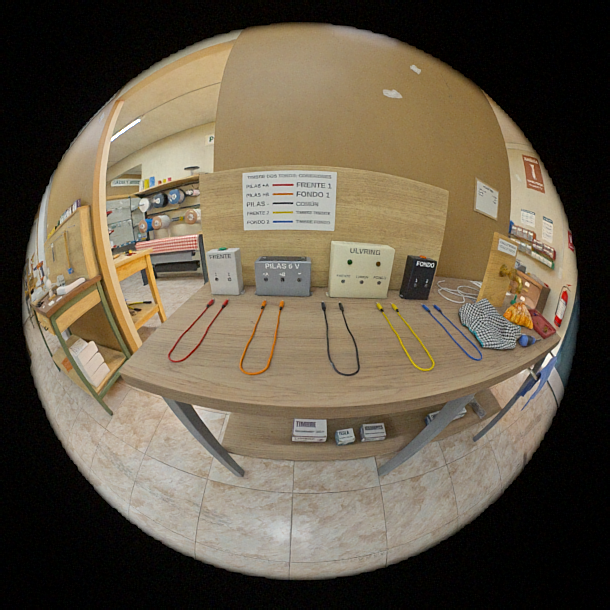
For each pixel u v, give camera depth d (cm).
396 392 24.2
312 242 53.1
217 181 44.7
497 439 55.9
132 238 360.3
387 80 36.2
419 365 28.7
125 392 94.5
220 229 51.4
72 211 50.6
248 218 50.0
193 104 129.2
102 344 109.1
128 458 52.5
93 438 48.0
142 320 138.4
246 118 49.4
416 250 52.7
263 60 32.8
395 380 26.3
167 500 40.7
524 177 77.8
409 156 54.2
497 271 42.6
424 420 65.3
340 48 26.7
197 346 32.2
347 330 38.8
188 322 39.7
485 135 37.7
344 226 50.7
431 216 47.3
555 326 66.6
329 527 42.0
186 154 219.1
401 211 47.6
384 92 40.4
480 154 45.5
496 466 37.4
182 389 23.4
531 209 88.8
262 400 23.6
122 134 115.0
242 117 49.0
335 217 49.6
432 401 23.6
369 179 44.1
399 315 43.9
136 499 29.8
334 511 50.1
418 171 56.7
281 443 61.5
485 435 64.2
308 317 43.3
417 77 30.3
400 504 46.8
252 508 50.4
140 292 256.9
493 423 55.2
